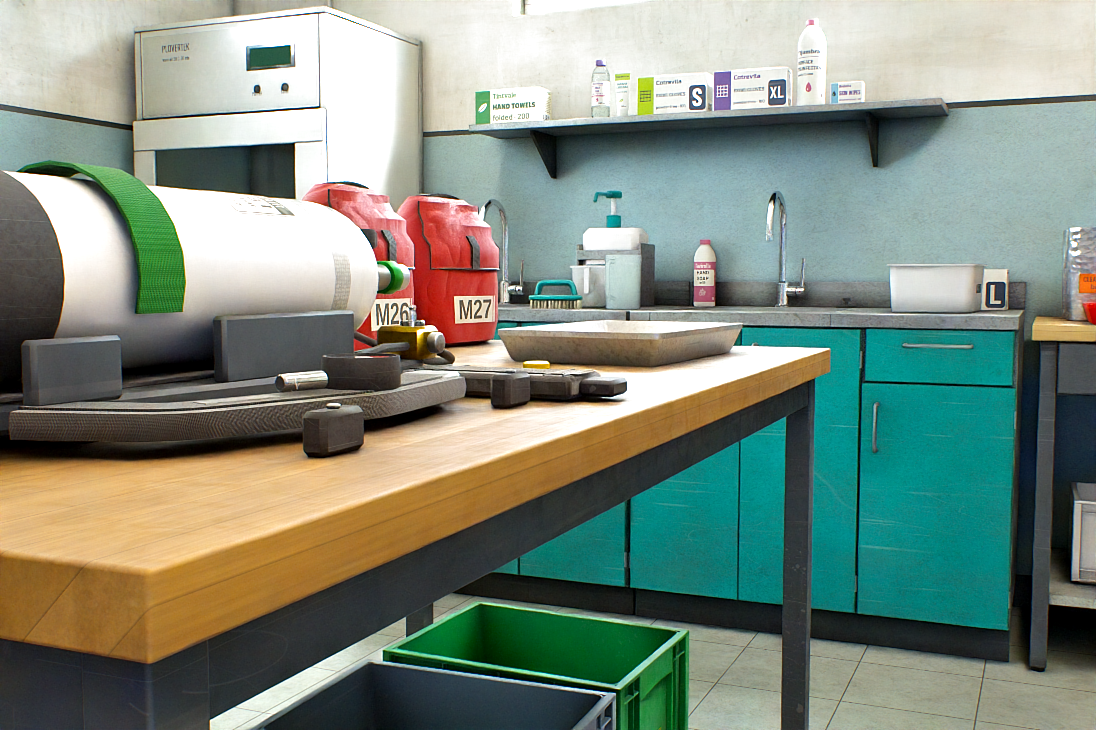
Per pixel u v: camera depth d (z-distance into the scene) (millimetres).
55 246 794
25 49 3564
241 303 982
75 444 809
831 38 3569
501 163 4047
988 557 2909
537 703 1624
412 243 1759
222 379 930
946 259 3482
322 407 829
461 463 728
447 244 1893
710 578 3206
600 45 3871
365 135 3814
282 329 995
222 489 639
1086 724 2563
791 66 3624
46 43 3637
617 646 1921
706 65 3732
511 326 3392
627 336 1494
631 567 3297
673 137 3793
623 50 3840
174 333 923
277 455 760
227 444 809
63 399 776
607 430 943
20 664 530
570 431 878
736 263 3740
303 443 753
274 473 690
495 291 2000
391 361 895
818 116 3459
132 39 3973
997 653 2983
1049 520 2863
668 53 3779
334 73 3639
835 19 3560
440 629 1911
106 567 473
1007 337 2853
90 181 893
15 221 770
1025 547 3453
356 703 1689
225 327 927
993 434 2882
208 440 828
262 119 3686
